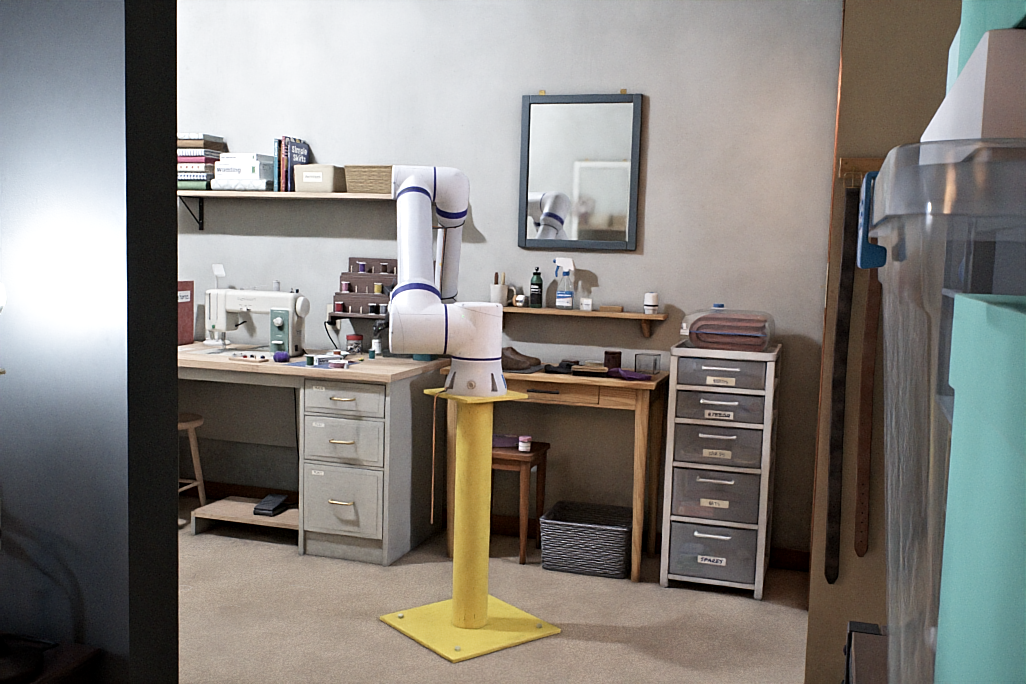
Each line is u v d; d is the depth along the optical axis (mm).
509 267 4225
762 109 3864
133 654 1530
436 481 4295
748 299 3939
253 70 4512
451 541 3976
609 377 3776
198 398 4691
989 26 425
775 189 3874
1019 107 377
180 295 4470
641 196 4032
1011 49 376
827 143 3803
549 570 3870
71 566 1539
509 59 4150
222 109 4576
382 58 4319
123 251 1462
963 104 444
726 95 3900
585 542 3812
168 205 1546
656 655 3092
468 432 3164
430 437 4200
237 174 4359
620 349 4111
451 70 4230
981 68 386
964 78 447
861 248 518
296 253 4523
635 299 4075
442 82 4246
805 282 3869
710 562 3649
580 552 3825
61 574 1546
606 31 4019
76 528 1530
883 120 2447
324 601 3465
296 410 4539
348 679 2856
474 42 4189
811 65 3797
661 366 4065
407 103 4302
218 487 4738
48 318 1513
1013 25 375
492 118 4193
